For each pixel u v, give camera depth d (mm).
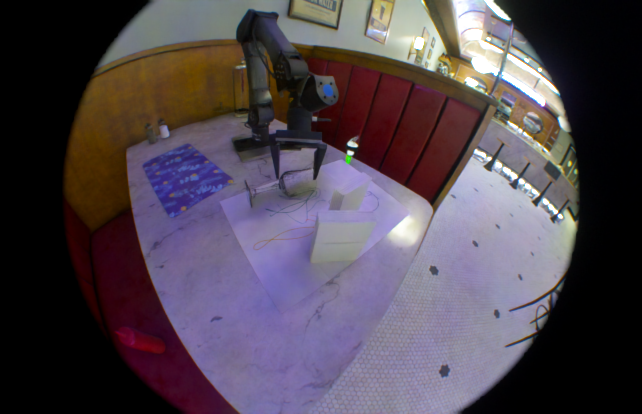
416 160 877
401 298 994
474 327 823
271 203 431
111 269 407
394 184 571
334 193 315
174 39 452
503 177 2891
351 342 235
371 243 386
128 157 479
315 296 287
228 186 453
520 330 713
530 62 2082
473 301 973
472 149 644
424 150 834
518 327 740
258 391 162
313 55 1032
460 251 1320
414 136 831
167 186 412
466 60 4094
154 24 340
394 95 806
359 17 1092
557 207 2097
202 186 434
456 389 522
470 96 617
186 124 710
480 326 821
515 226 1706
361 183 331
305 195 470
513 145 2611
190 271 274
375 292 304
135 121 506
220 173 483
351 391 588
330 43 1087
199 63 593
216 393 269
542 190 2364
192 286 256
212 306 241
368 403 536
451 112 670
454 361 669
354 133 1046
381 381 627
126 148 522
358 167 612
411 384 600
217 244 327
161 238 305
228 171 498
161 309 395
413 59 2353
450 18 1758
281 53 333
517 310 861
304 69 357
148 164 465
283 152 606
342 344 232
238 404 139
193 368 302
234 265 303
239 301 258
